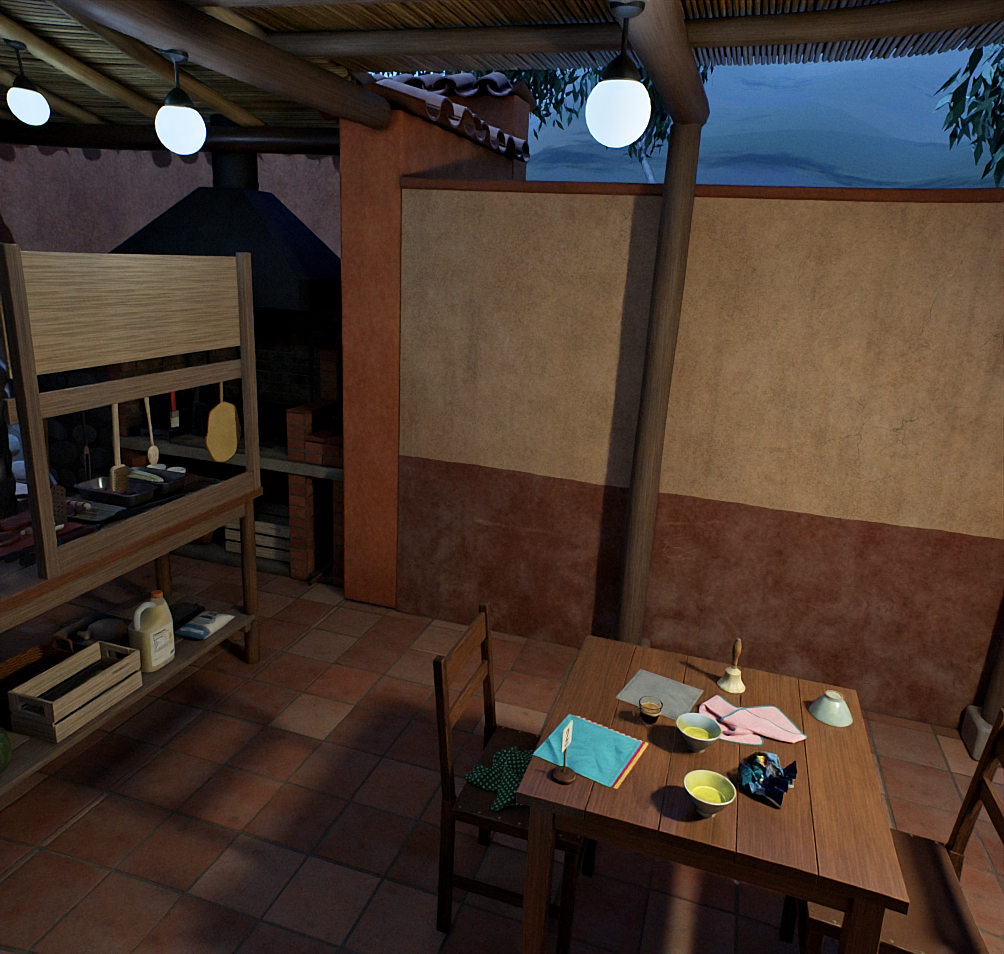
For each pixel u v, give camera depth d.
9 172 6.638
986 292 3.086
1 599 2.373
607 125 1.735
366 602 4.430
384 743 3.212
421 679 3.696
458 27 2.788
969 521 3.317
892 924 1.915
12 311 2.276
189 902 2.411
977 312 3.113
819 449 3.433
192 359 5.263
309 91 3.014
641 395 3.445
